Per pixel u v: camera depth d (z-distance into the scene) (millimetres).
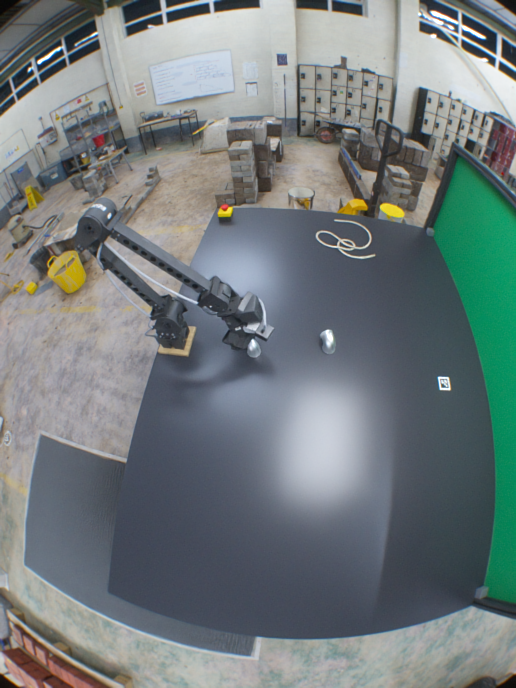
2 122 2810
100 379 1735
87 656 529
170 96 3738
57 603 784
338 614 454
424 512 594
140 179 3609
